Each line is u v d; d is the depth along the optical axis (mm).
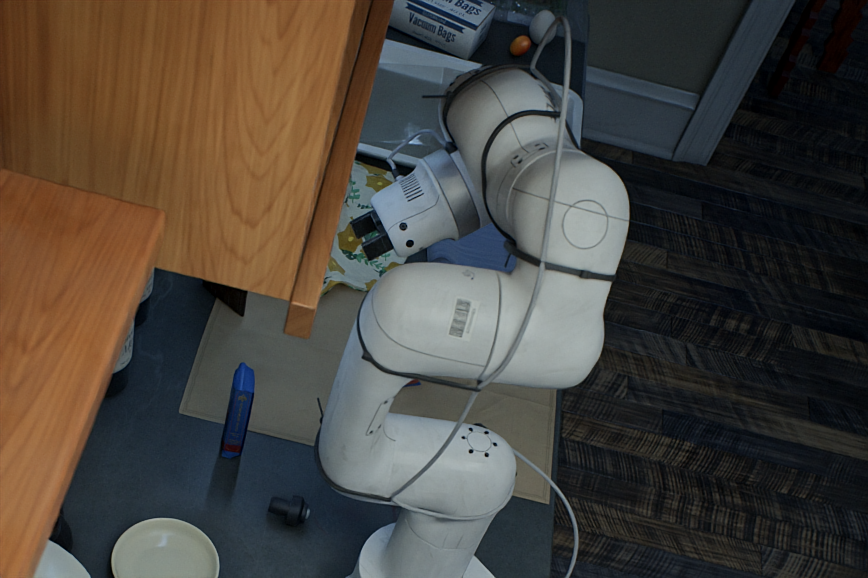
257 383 1391
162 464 1300
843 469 2771
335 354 1438
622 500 2602
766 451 2763
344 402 918
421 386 1432
